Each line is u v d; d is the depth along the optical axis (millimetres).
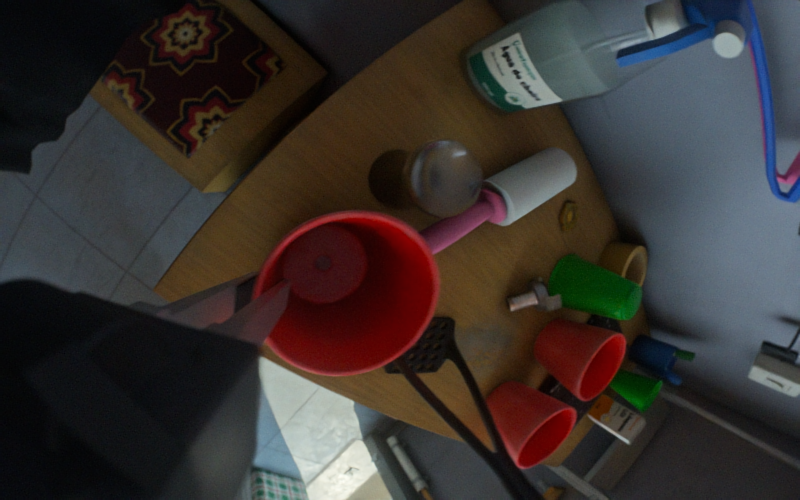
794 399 325
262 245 225
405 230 171
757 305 303
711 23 80
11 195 543
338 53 539
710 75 167
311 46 570
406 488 1095
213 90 511
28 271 620
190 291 207
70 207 670
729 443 527
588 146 356
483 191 272
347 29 448
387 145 250
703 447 578
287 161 219
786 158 156
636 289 306
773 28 94
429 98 255
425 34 237
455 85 263
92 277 749
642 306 567
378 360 185
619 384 545
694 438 616
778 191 146
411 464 1173
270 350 246
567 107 325
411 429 1376
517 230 337
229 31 480
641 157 304
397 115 247
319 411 1252
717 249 308
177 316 89
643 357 557
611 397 625
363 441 1388
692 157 248
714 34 79
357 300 249
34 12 89
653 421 688
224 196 910
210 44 475
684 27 100
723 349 447
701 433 610
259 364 69
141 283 837
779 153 160
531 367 417
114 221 756
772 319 289
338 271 249
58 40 134
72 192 664
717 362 496
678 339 567
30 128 177
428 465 1172
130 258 805
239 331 84
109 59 215
